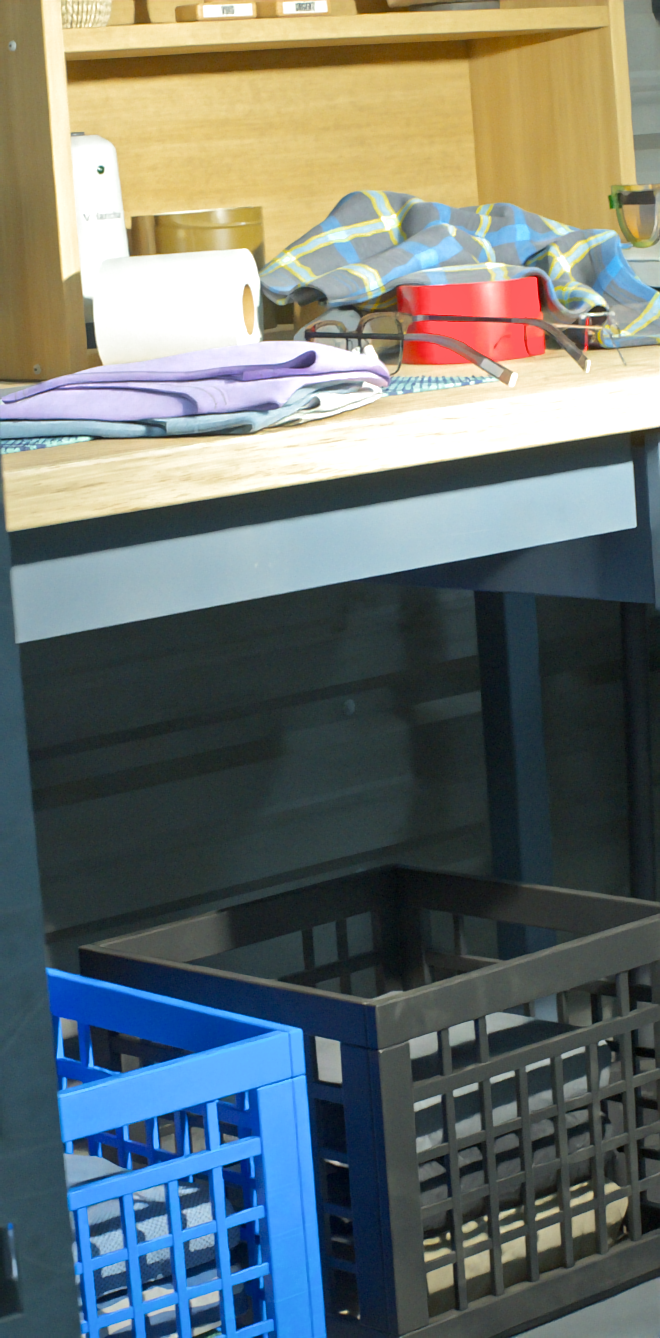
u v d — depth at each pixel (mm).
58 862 2857
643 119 3261
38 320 2577
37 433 2023
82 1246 2218
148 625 2907
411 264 2489
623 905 2622
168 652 2921
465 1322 2446
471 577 2383
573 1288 2520
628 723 3192
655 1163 2744
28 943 705
